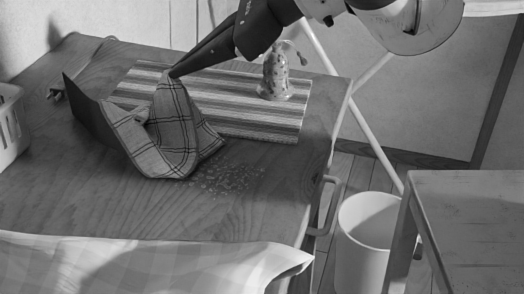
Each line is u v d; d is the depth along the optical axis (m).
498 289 0.709
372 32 0.571
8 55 0.908
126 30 1.252
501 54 1.697
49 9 0.985
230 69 0.959
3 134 0.719
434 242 0.771
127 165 0.752
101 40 1.036
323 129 0.822
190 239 0.647
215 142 0.786
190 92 0.892
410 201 0.883
